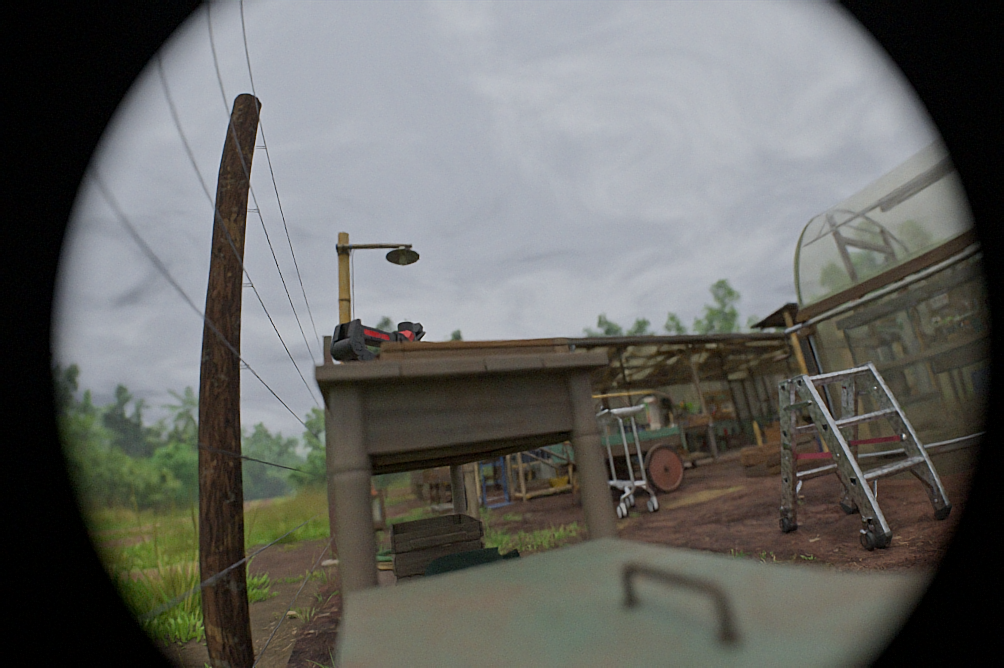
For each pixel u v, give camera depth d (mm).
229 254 1027
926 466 1523
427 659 303
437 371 770
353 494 688
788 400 1945
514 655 294
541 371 884
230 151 1102
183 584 1967
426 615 412
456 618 394
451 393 824
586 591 423
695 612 317
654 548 556
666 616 321
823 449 4814
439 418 800
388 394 780
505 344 900
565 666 265
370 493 715
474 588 495
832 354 5504
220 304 979
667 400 11974
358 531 674
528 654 293
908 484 2132
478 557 1117
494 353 884
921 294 2158
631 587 363
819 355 2781
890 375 2756
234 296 1010
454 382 833
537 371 886
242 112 1149
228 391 938
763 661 219
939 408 2364
